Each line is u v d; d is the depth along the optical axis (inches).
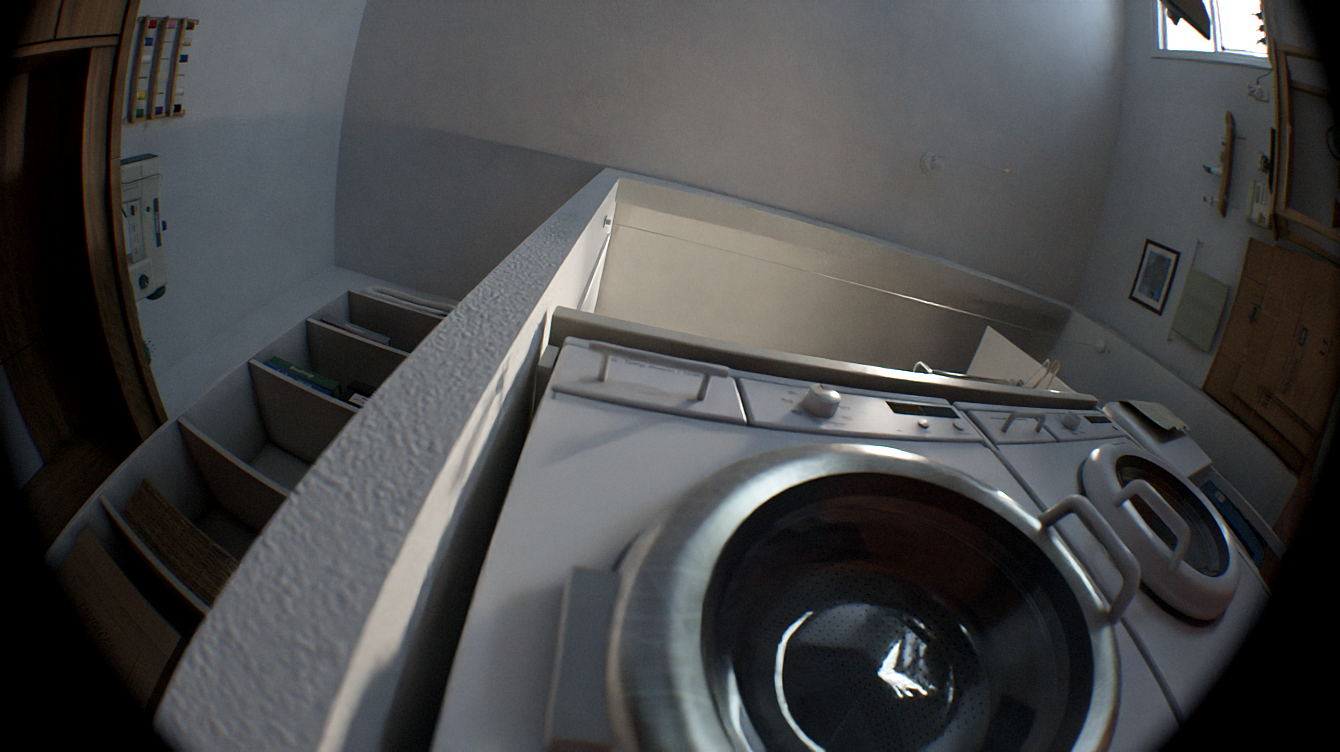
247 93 42.13
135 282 19.35
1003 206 80.30
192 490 19.76
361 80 69.19
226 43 33.60
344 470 7.99
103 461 12.95
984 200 79.86
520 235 80.17
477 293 19.23
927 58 70.90
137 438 19.43
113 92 9.94
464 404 12.04
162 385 29.64
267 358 34.56
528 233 80.10
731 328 86.84
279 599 4.15
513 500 11.38
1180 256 51.59
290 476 31.98
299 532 5.81
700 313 85.70
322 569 5.35
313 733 2.10
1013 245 83.20
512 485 11.99
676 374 20.65
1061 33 66.67
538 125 74.23
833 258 83.02
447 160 75.33
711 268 83.02
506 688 5.82
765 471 12.65
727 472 12.51
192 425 20.27
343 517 6.79
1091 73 69.19
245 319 51.61
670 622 7.11
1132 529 9.33
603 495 12.62
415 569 7.44
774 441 17.33
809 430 18.44
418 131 73.30
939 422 20.77
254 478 20.68
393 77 69.65
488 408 13.62
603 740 4.56
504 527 10.33
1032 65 69.98
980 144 76.11
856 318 87.11
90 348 16.16
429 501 8.49
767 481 12.33
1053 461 17.84
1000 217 81.07
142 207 19.58
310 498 6.75
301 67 53.22
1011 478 16.21
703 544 9.53
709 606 8.11
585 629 7.07
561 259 26.38
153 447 15.63
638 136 75.44
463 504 11.51
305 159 62.72
